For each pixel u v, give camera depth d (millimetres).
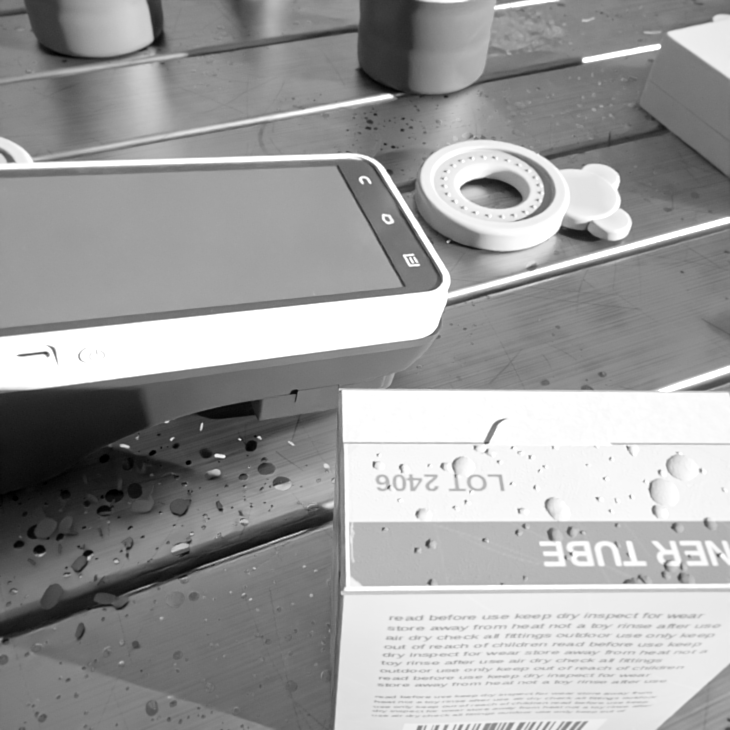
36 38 438
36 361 212
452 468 152
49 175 255
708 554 143
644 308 323
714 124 385
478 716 188
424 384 290
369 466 151
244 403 280
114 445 266
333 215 270
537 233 338
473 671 165
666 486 152
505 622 146
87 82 412
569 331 312
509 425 160
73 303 219
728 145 381
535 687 174
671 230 358
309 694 216
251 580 237
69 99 400
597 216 346
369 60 419
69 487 254
